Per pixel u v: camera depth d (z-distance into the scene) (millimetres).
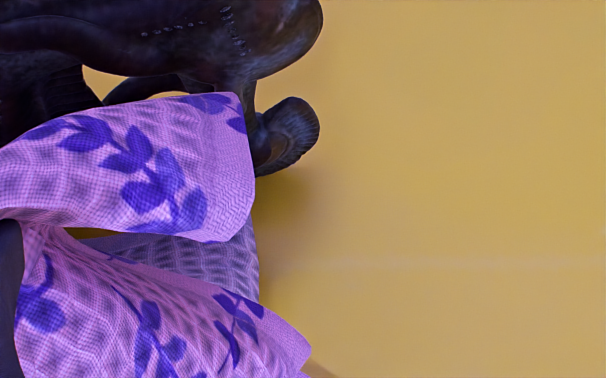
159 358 196
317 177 312
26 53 234
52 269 179
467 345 291
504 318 295
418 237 305
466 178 314
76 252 207
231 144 196
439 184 313
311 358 287
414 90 328
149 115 191
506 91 329
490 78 331
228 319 227
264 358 232
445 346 290
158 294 210
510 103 327
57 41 229
